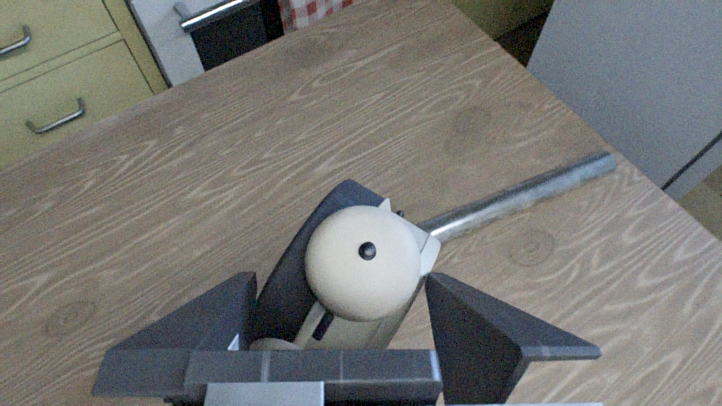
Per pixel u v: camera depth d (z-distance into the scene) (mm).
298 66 778
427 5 844
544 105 739
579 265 616
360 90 754
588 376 552
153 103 742
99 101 930
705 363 558
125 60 898
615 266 615
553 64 1061
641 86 987
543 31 1012
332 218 185
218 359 99
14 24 742
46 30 776
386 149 701
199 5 879
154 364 102
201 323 124
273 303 199
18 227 643
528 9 1641
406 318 584
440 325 183
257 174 681
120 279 608
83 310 590
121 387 98
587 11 928
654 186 670
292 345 187
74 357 563
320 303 184
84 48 835
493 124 722
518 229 640
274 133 715
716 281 605
